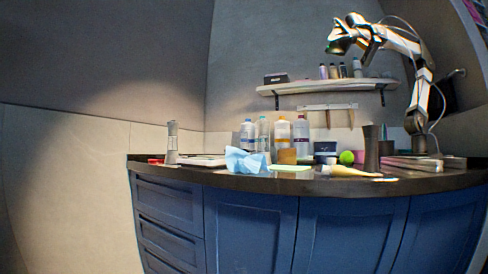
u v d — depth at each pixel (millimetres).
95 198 533
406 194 239
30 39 228
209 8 1273
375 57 744
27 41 218
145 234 650
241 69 1150
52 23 295
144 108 801
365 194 286
